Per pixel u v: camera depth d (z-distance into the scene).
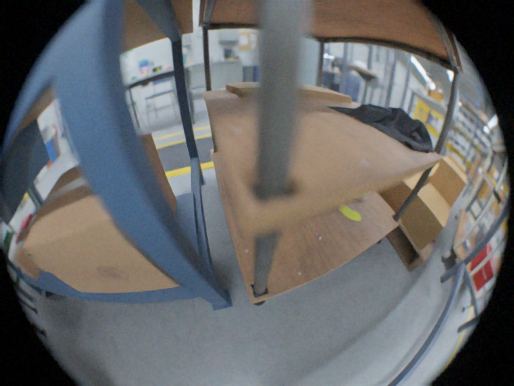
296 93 0.066
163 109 2.823
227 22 0.383
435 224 0.329
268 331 0.381
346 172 0.130
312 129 0.206
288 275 0.373
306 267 0.386
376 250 0.561
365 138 0.204
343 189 0.113
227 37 2.353
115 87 0.058
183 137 1.429
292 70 0.057
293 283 0.356
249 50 2.924
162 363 0.254
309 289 0.480
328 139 0.183
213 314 0.419
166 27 0.210
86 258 0.154
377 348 0.256
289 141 0.084
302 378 0.244
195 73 2.618
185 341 0.336
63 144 2.204
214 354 0.316
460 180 0.275
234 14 0.305
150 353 0.270
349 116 0.306
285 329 0.383
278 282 0.360
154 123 1.999
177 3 0.137
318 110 0.309
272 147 0.086
